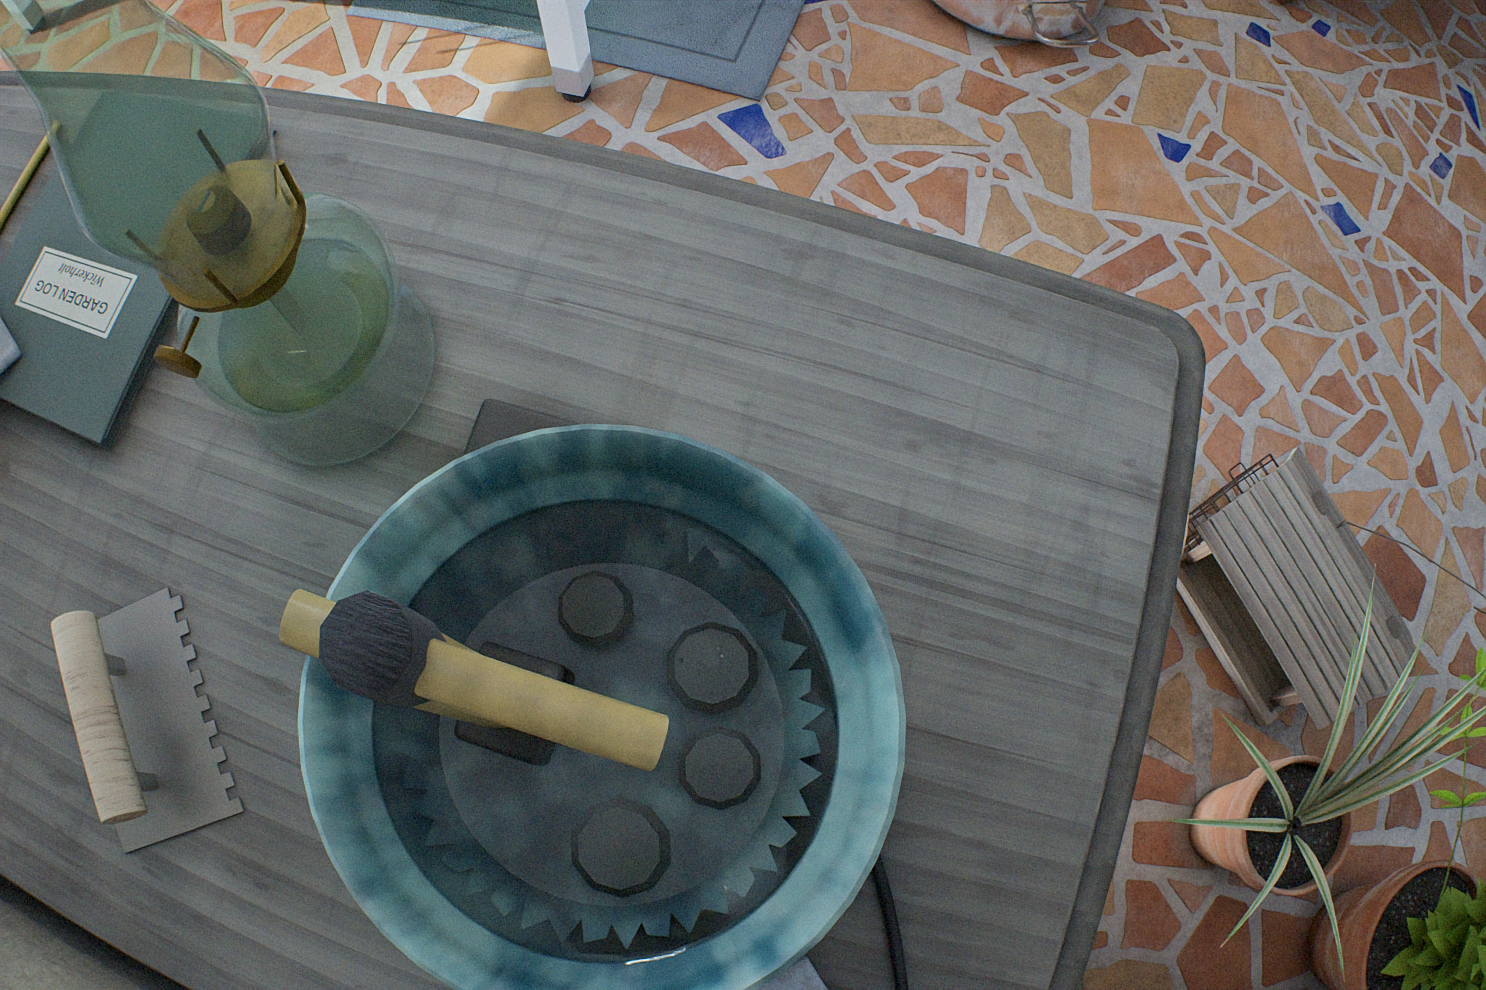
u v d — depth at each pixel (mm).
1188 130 1546
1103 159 1520
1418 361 1445
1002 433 500
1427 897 1026
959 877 444
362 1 1584
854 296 518
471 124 554
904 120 1526
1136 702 473
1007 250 1470
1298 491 1105
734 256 523
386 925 359
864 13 1587
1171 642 1318
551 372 504
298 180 534
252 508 483
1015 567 483
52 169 541
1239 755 1277
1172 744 1282
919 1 1598
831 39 1570
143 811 403
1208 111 1560
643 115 1521
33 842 431
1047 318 517
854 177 1495
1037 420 502
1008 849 447
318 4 1592
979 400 504
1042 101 1548
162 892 429
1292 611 1133
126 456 489
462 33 1565
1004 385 507
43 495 482
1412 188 1542
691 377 505
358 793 400
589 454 424
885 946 435
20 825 433
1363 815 1251
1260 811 1062
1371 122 1580
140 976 444
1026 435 500
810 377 506
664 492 440
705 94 1532
